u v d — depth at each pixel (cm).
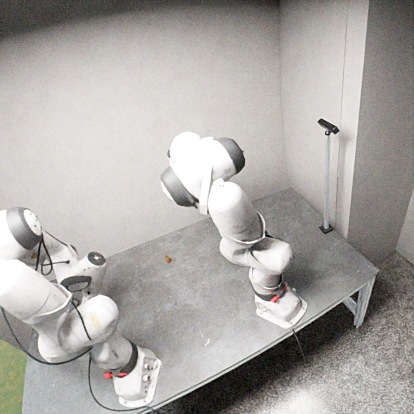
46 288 27.6
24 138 54.2
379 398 109.2
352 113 98.8
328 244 119.6
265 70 128.2
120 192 99.8
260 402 100.8
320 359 127.4
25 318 21.9
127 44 73.0
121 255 93.4
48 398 32.9
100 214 94.9
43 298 26.0
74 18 51.4
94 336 37.6
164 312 75.8
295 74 122.5
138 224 114.2
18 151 53.5
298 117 135.7
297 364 123.1
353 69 88.8
